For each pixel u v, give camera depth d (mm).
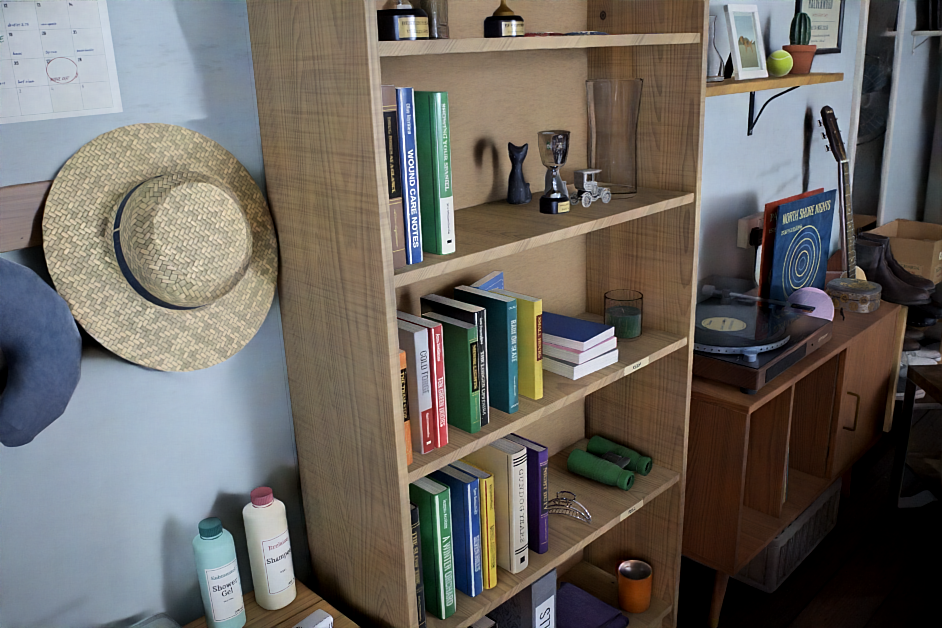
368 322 1124
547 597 1526
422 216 1196
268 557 1266
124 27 1067
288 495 1417
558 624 1800
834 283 2257
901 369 2964
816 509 2147
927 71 3283
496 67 1513
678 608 2016
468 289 1379
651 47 1578
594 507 1668
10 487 1081
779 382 1788
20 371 967
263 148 1211
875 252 2783
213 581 1210
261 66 1161
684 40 1464
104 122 1075
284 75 1124
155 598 1271
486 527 1389
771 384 1779
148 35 1092
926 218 3595
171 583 1287
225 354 1151
